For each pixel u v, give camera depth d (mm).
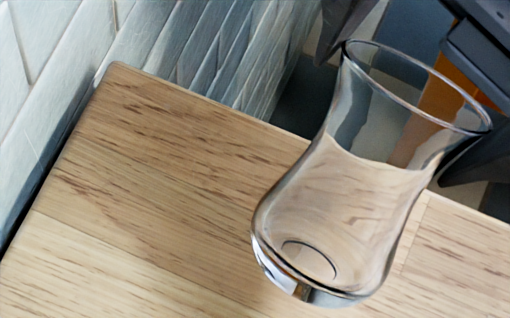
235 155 544
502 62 294
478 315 510
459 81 780
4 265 522
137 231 528
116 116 552
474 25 295
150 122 551
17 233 529
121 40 606
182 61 781
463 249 523
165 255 523
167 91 558
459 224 528
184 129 549
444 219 529
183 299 514
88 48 552
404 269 519
